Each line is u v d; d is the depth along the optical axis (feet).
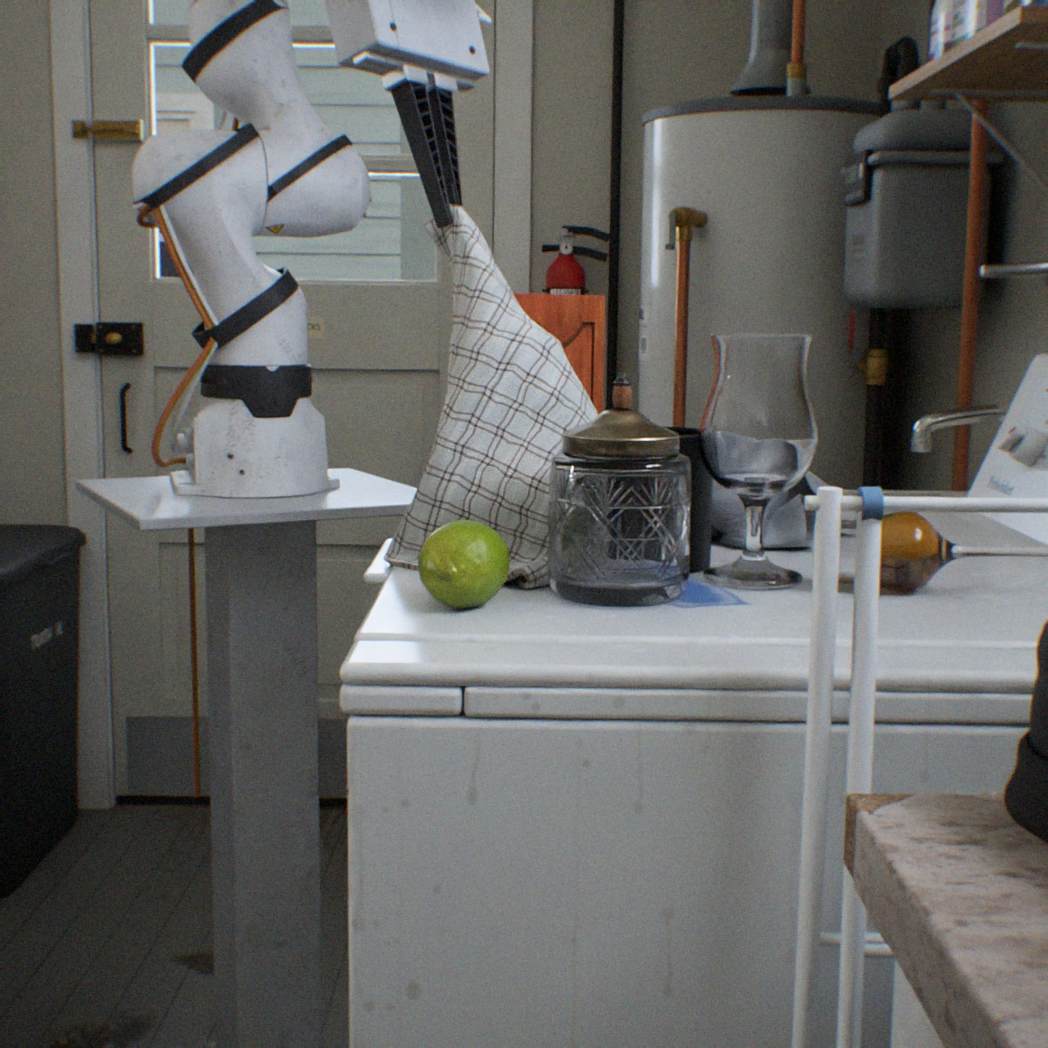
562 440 3.119
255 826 5.250
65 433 10.046
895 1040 2.280
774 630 2.856
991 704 2.577
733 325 8.150
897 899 1.935
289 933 5.370
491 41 9.686
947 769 2.595
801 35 8.242
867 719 2.452
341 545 10.250
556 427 3.355
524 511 3.335
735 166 8.026
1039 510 2.420
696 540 3.448
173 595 10.314
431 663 2.591
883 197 6.913
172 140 4.854
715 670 2.579
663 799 2.608
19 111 9.775
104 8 9.674
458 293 3.466
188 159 4.828
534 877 2.632
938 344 8.171
